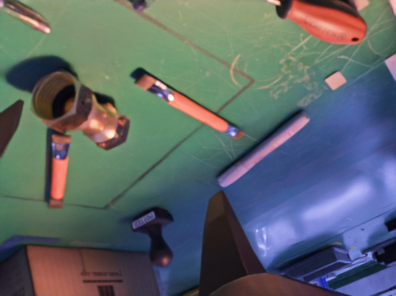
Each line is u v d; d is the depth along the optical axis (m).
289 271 1.056
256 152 0.428
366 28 0.294
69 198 0.407
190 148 0.396
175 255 0.680
